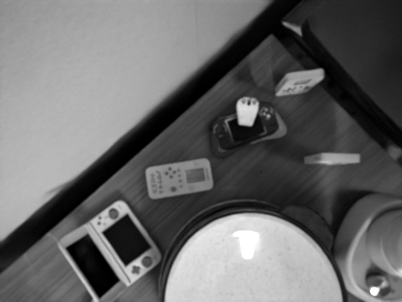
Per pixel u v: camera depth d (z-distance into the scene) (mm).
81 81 552
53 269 919
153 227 923
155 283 914
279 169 928
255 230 815
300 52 1281
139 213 925
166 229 922
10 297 917
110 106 726
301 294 818
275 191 925
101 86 618
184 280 806
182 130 938
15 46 388
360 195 922
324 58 887
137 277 899
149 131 1173
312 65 1278
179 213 924
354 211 876
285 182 926
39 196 882
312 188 924
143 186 930
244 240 824
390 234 748
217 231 804
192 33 734
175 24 636
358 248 837
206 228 792
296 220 795
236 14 851
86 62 517
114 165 1207
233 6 790
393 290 842
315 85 941
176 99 1088
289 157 930
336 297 781
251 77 945
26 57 415
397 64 845
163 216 924
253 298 834
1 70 403
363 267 842
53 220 1221
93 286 830
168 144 936
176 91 1011
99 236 902
